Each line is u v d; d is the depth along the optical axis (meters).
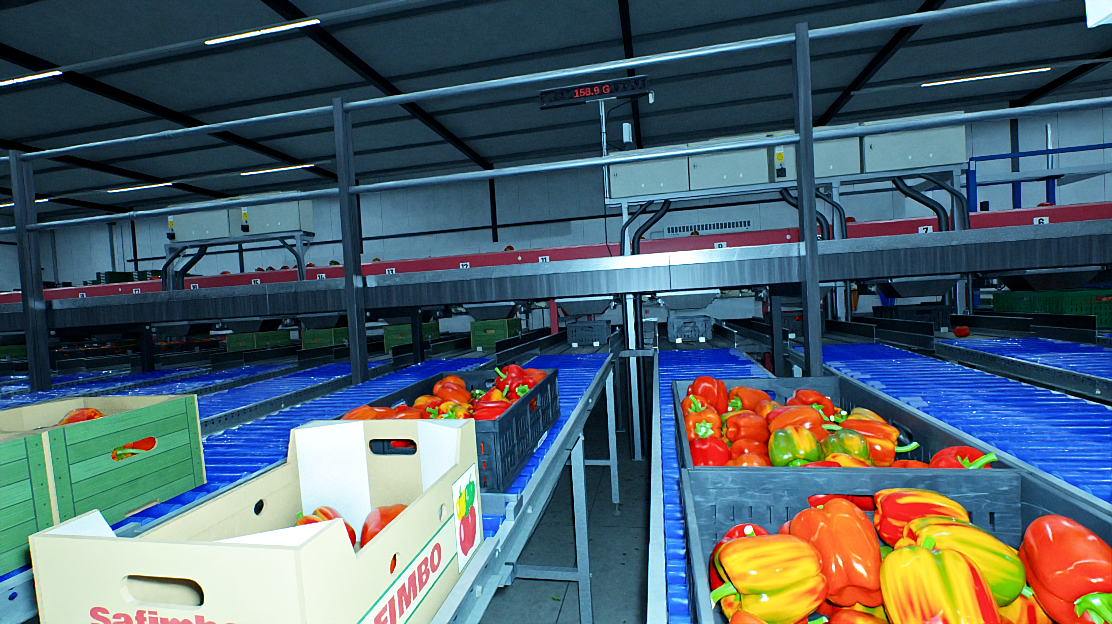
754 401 1.112
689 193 3.726
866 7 8.202
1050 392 1.513
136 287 5.200
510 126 12.655
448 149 14.173
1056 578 0.433
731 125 13.542
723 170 3.652
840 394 1.154
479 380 1.592
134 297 2.955
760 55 9.646
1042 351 2.156
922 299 13.453
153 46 8.129
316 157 14.194
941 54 10.050
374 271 4.634
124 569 0.446
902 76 11.002
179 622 0.438
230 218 4.574
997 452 1.078
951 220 3.414
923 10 8.010
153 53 7.691
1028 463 1.014
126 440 1.014
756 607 0.438
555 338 3.627
